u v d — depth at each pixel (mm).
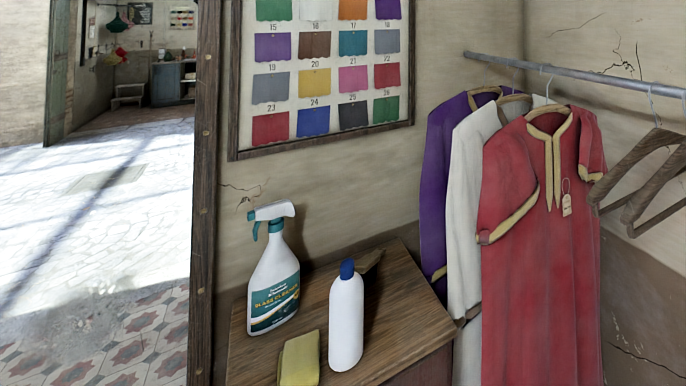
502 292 773
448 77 1193
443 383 732
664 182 531
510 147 784
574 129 926
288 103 911
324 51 964
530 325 795
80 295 688
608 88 1061
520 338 789
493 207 748
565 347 849
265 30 888
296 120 919
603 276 1063
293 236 912
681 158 565
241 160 856
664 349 903
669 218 899
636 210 485
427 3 1159
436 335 740
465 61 1234
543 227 836
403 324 767
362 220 1013
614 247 1033
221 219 829
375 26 1049
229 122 828
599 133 939
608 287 1047
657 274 922
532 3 1360
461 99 1072
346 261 707
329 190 966
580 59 1154
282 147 887
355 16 1014
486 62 1286
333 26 981
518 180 779
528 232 811
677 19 892
